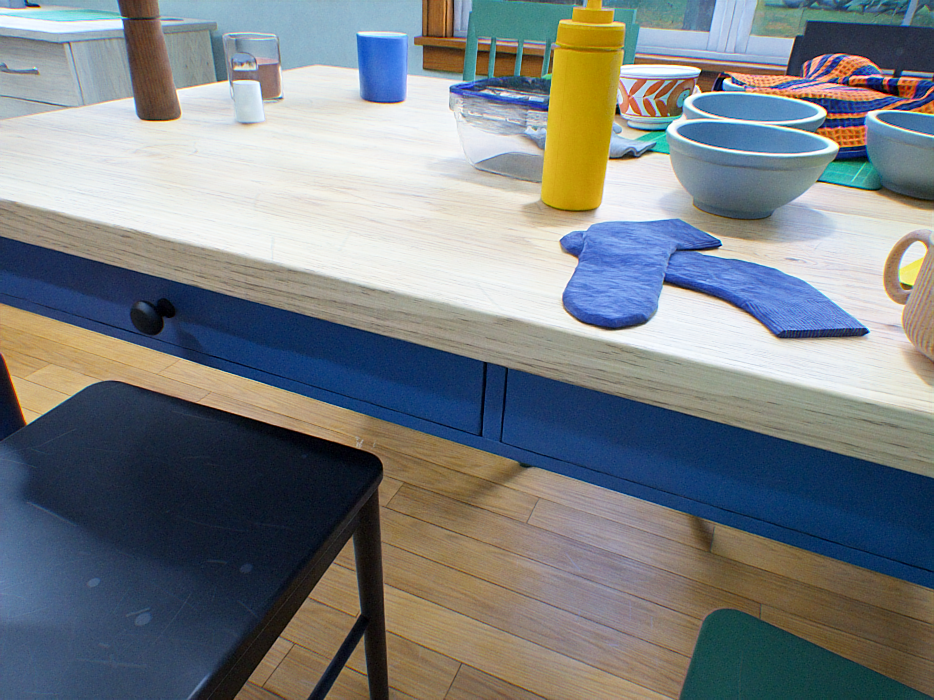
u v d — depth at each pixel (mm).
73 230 571
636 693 1015
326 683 787
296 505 691
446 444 1519
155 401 840
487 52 1969
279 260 498
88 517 665
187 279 542
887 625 1142
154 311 598
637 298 449
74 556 622
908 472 413
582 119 581
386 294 466
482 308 443
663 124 954
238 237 535
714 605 1162
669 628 1118
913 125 760
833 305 454
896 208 678
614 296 449
